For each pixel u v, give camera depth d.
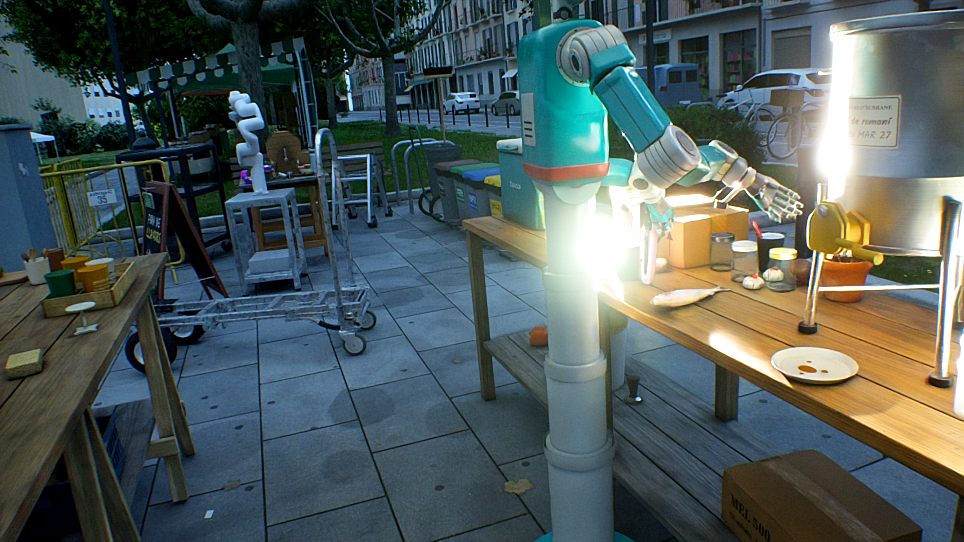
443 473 2.273
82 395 1.161
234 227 4.514
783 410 2.490
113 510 1.452
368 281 4.807
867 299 1.371
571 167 1.205
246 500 2.193
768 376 1.068
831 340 1.183
